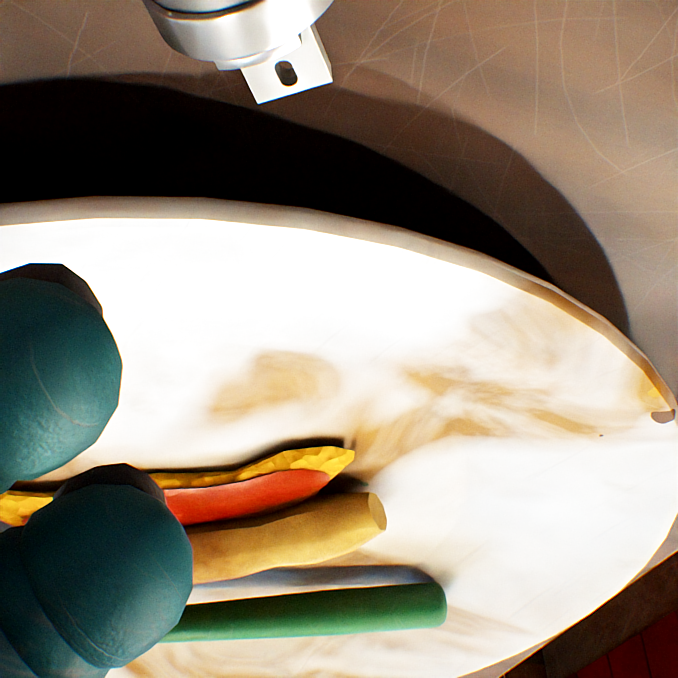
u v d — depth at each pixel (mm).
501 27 186
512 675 2386
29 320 62
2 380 61
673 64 196
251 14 146
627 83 199
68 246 191
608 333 223
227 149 204
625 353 228
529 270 240
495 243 232
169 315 224
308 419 265
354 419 267
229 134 201
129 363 241
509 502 302
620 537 305
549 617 347
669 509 288
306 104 197
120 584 67
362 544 291
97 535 68
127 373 244
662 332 263
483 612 351
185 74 189
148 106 194
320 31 184
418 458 285
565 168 215
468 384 251
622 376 236
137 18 179
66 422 63
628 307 254
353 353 242
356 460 283
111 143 200
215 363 244
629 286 247
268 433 269
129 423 261
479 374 245
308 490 282
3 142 198
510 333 225
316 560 291
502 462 285
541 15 185
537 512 304
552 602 340
